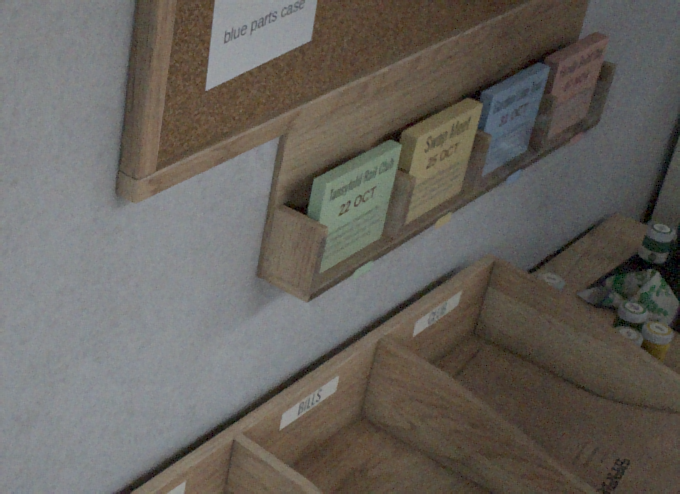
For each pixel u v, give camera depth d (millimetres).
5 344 1021
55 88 937
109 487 1233
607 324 1537
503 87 1397
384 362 1453
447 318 1575
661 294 1718
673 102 1992
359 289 1452
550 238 1843
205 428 1324
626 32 1721
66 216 1009
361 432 1482
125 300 1119
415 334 1522
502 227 1690
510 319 1617
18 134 929
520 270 1594
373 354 1458
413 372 1429
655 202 2145
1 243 966
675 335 1687
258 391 1376
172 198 1105
